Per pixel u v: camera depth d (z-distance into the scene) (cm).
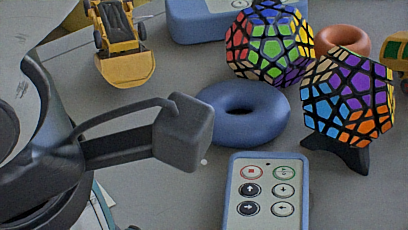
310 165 75.1
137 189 73.8
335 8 95.7
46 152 33.8
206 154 77.0
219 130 76.2
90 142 37.3
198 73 87.0
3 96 29.5
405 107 80.9
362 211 70.2
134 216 71.2
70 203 37.3
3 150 30.9
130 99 84.1
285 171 69.8
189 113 32.7
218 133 76.2
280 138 78.2
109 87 85.9
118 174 75.4
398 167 74.2
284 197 67.6
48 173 34.3
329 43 85.7
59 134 35.1
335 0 97.1
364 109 70.0
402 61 80.5
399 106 81.0
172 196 72.9
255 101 79.5
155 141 33.3
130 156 35.2
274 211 66.4
